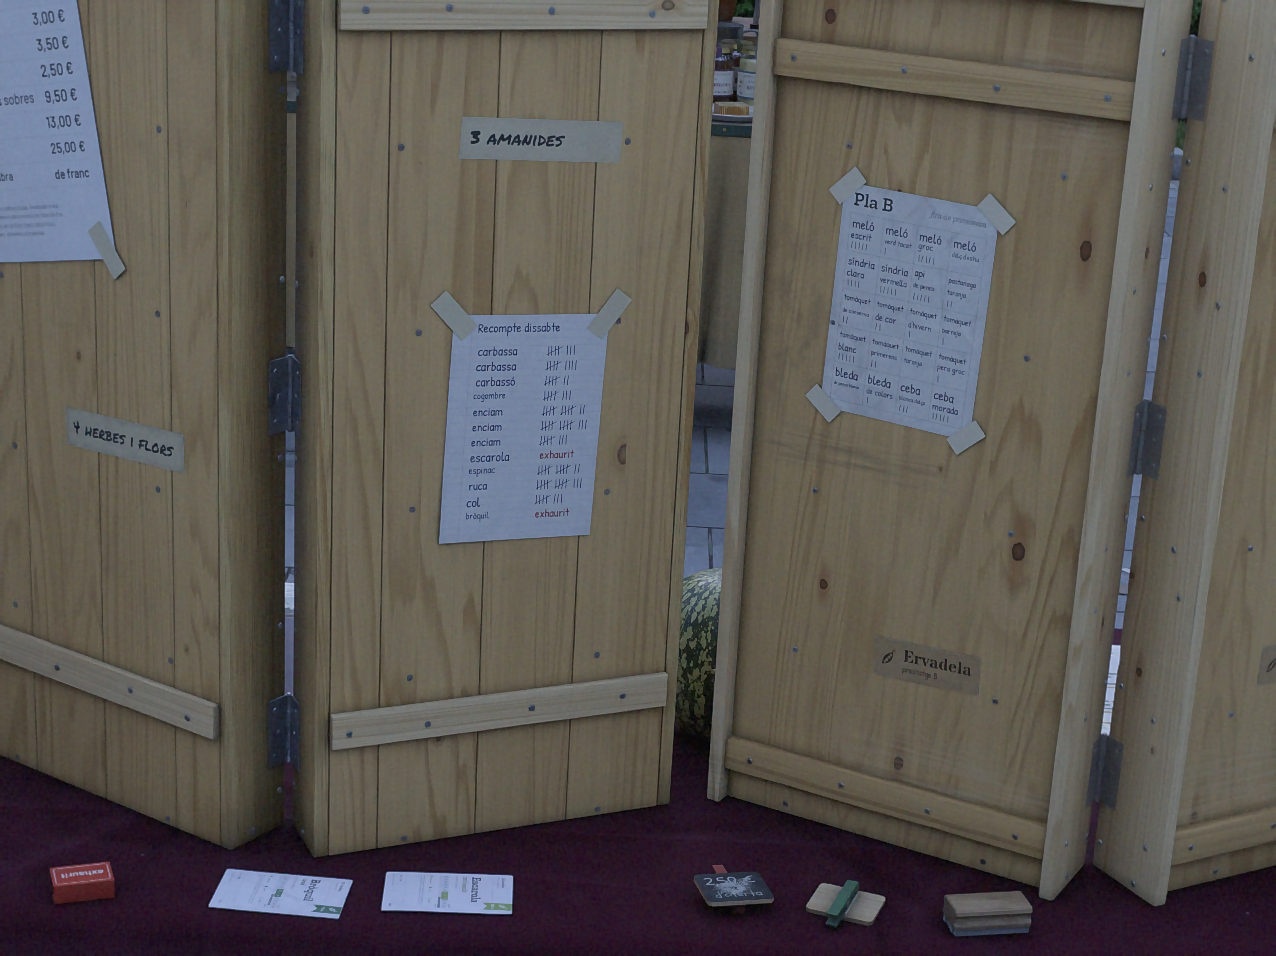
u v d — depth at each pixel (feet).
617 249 6.726
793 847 7.181
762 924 6.709
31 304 6.897
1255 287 6.438
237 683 6.812
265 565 6.800
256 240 6.461
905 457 6.868
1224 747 6.951
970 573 6.857
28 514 7.134
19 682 7.352
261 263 6.499
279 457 6.741
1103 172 6.346
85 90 6.545
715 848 7.147
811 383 6.964
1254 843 7.089
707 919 6.720
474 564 6.855
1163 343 6.626
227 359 6.480
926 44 6.510
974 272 6.608
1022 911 6.706
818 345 6.920
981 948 6.643
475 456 6.743
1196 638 6.666
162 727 7.007
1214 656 6.810
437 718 6.936
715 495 18.059
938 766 7.076
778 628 7.240
